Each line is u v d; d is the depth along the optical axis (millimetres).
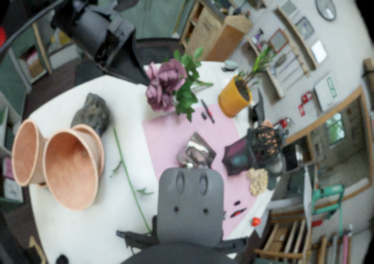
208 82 532
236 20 1119
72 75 1067
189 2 1382
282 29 914
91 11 92
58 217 191
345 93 357
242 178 493
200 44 1546
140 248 125
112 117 351
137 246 125
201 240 70
